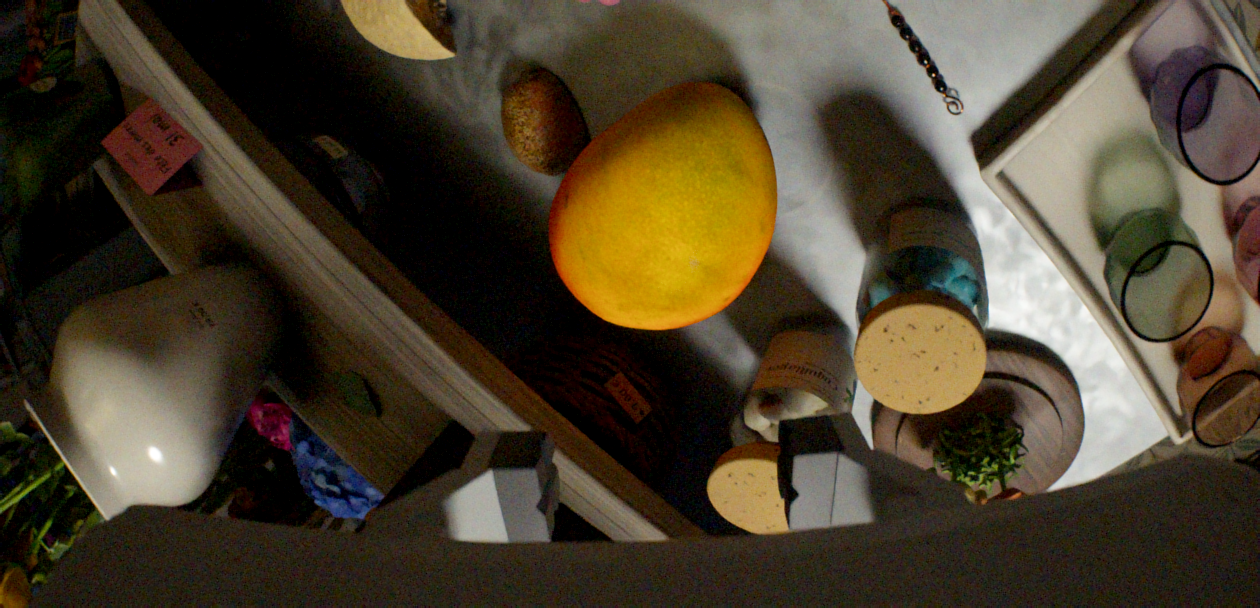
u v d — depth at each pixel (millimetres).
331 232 336
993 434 375
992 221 339
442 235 519
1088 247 311
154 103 339
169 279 321
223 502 1548
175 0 384
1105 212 296
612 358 455
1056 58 273
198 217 383
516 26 393
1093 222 302
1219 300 278
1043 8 262
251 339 346
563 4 373
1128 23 231
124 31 319
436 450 349
